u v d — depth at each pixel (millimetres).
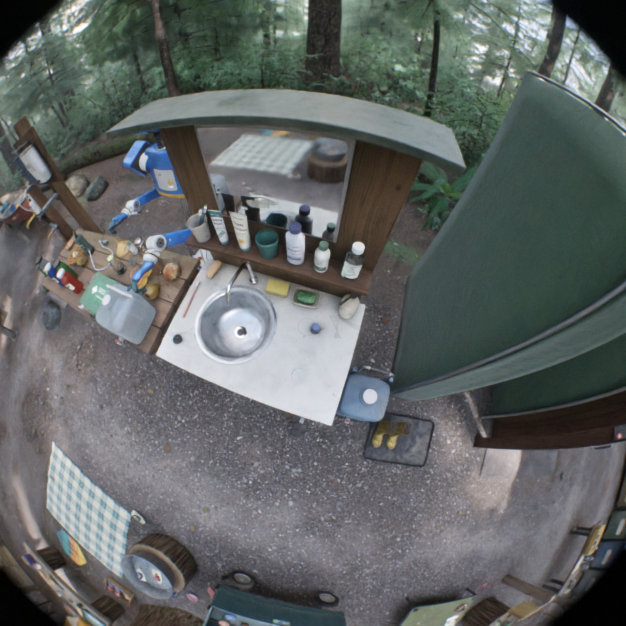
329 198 591
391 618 785
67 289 1105
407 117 338
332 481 1444
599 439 422
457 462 1467
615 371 468
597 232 241
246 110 320
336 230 694
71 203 1072
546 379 1030
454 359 873
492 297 720
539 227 480
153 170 991
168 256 1199
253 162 546
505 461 1410
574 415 754
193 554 1103
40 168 586
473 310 841
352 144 431
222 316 1116
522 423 1222
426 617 643
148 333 1017
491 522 1172
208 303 1024
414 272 1828
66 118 4099
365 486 1424
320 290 1061
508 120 584
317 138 440
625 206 132
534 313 473
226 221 820
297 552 1189
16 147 445
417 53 4713
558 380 916
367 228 652
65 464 1230
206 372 902
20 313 1830
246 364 923
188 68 3223
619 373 435
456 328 947
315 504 1371
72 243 1241
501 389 1493
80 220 1215
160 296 1098
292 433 1430
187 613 729
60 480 1135
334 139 431
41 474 1090
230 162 561
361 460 1508
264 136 466
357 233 684
